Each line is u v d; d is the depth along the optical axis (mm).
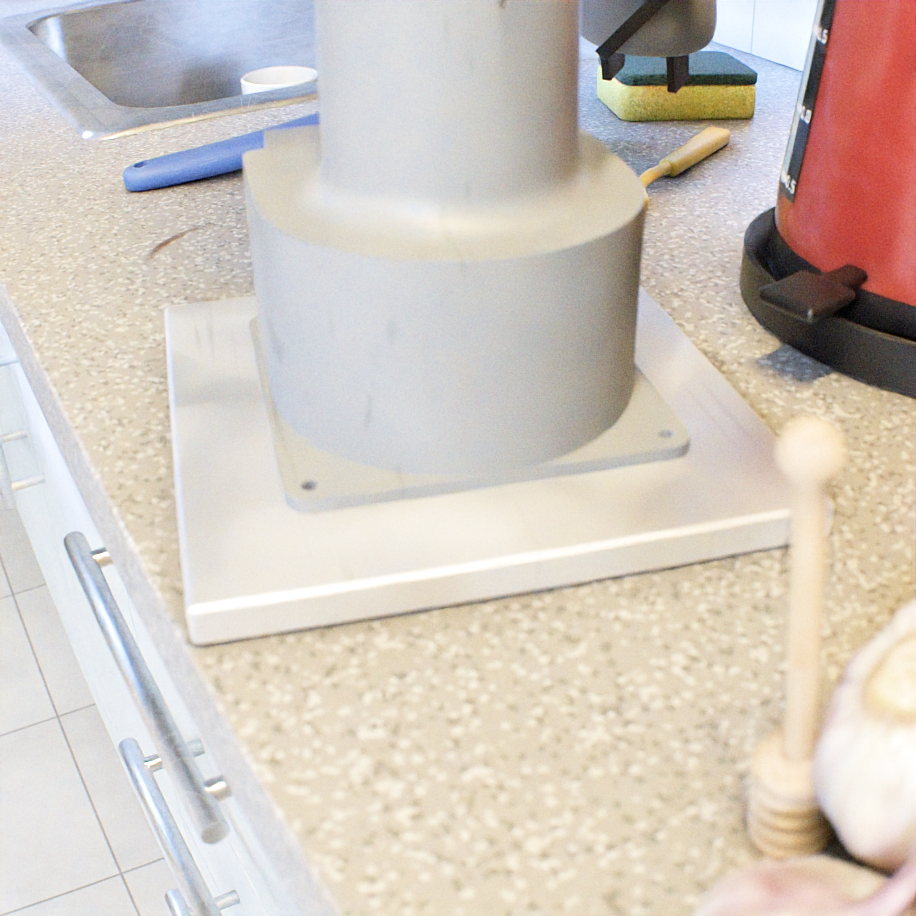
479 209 325
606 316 342
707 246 546
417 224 325
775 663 305
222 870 727
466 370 329
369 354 331
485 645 313
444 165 318
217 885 784
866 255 422
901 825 200
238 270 526
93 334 474
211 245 552
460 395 333
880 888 179
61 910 1247
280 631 317
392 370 331
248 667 306
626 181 364
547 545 327
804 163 444
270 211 344
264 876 573
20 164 676
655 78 705
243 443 374
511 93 310
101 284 517
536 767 276
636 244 347
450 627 320
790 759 240
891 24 384
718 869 248
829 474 197
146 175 614
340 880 248
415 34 298
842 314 440
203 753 619
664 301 494
